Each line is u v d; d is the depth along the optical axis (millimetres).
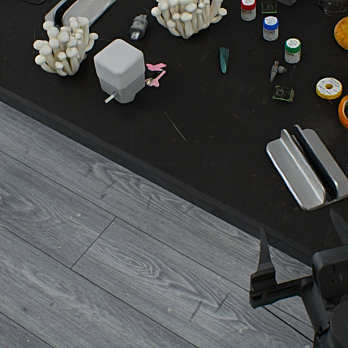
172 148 1513
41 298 2200
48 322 2155
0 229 2345
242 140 1510
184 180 1467
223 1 1739
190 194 1485
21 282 2235
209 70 1623
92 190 2401
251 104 1561
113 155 1560
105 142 1538
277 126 1523
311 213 1403
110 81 1521
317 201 1403
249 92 1579
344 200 1413
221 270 2206
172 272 2215
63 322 2152
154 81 1611
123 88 1518
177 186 1493
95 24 1729
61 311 2172
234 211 1426
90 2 1750
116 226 2319
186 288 2182
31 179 2443
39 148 2513
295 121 1527
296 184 1428
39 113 1628
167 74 1625
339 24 1631
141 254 2257
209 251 2245
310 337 2070
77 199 2386
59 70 1601
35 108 1616
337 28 1627
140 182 2404
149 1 1758
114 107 1585
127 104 1587
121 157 1547
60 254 2278
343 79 1580
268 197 1430
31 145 2522
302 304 2127
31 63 1675
